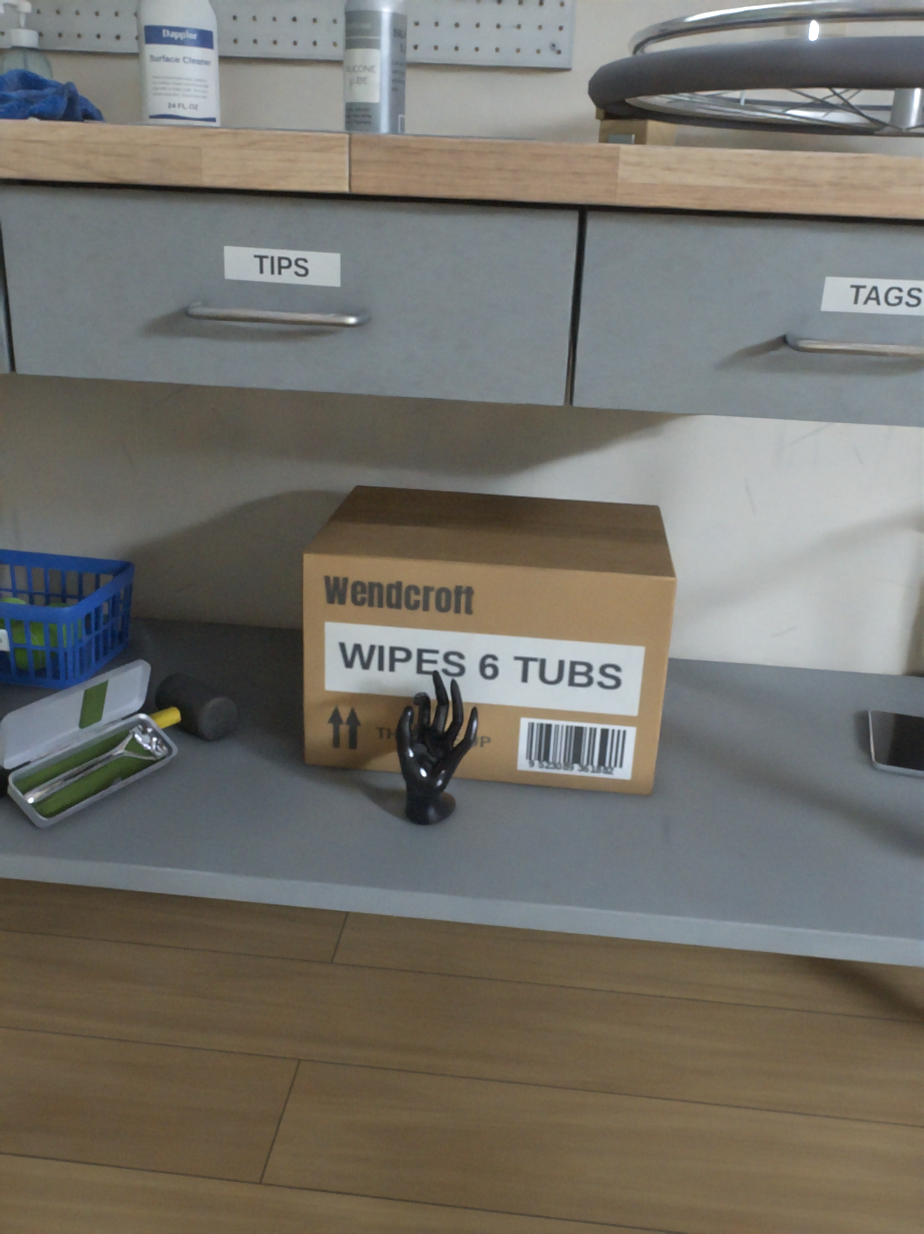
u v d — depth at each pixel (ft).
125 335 2.871
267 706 4.656
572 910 3.424
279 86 4.723
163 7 3.979
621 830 3.853
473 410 5.131
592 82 3.377
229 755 4.242
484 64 4.549
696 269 2.672
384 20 3.695
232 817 3.827
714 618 5.372
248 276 2.785
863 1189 3.275
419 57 4.566
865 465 5.039
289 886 3.500
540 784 4.109
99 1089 3.513
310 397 5.187
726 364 2.744
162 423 5.305
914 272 2.626
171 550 5.534
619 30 4.518
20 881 4.531
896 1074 3.719
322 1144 3.348
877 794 4.167
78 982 3.977
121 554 5.569
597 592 3.819
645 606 3.819
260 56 4.623
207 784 4.030
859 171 2.487
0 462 5.460
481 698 4.010
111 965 4.070
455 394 2.839
